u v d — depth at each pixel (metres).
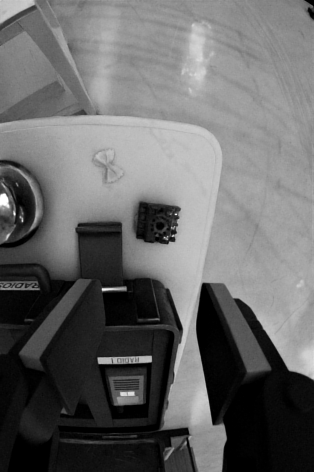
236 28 0.532
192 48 0.603
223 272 1.155
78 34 0.523
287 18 0.430
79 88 0.424
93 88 0.669
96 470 0.270
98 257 0.216
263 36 0.540
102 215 0.227
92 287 0.058
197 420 2.160
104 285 0.226
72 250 0.242
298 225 1.061
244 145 0.837
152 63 0.636
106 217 0.228
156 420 0.313
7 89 0.401
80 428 0.308
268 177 0.917
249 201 0.972
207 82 0.689
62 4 0.402
